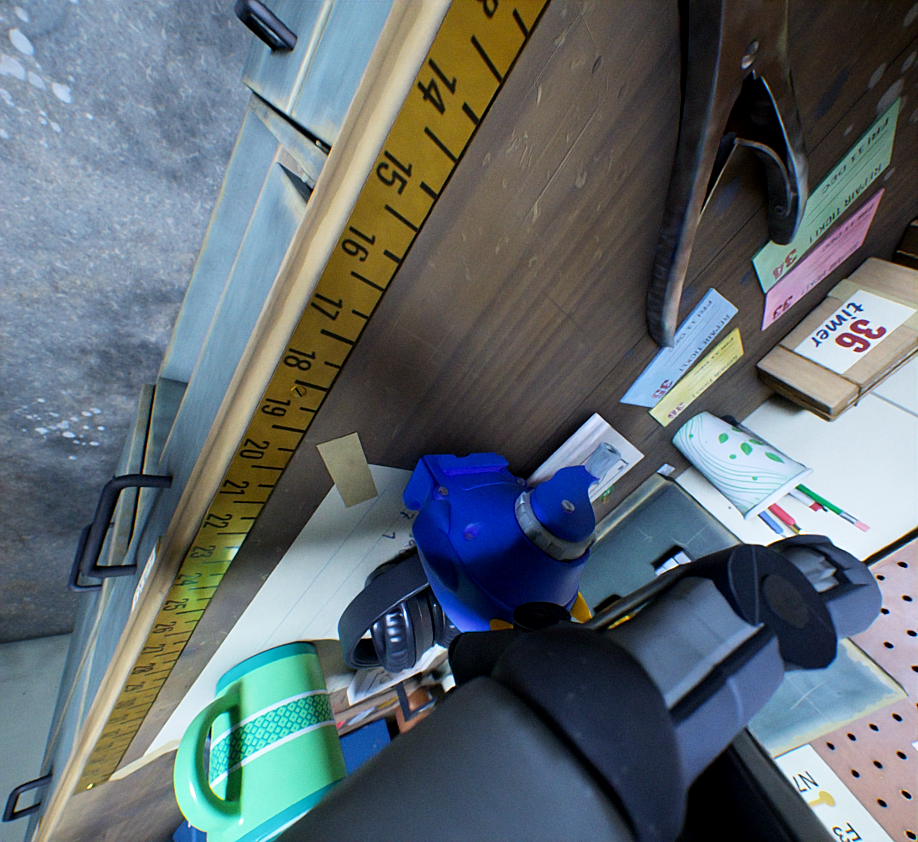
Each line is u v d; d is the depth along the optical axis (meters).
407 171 0.112
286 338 0.131
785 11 0.117
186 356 0.842
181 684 0.263
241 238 0.743
